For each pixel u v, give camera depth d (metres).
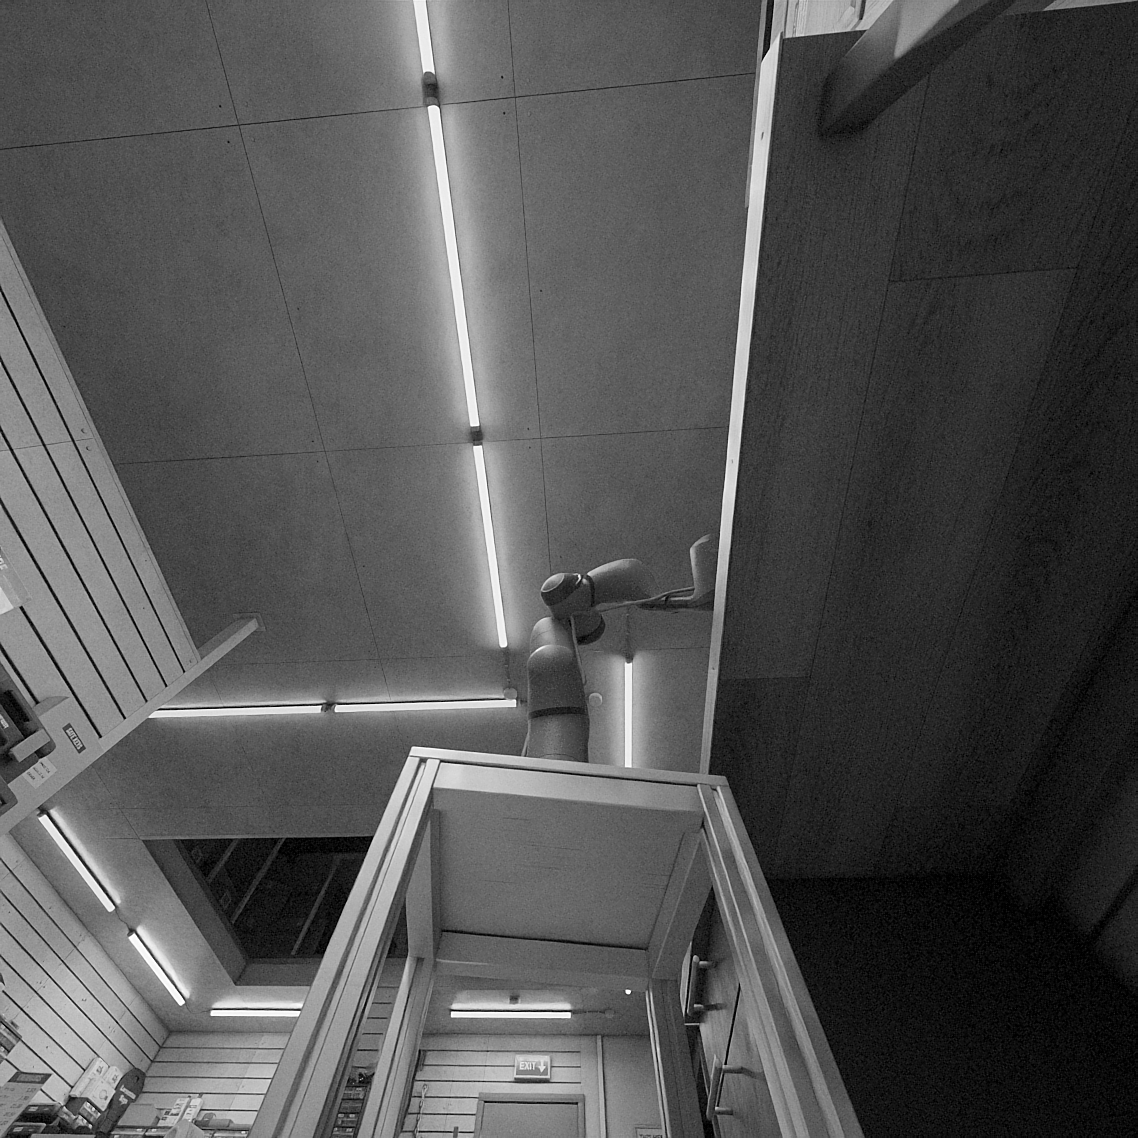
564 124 1.648
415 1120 3.903
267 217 1.788
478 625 2.518
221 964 4.013
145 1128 3.868
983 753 0.693
